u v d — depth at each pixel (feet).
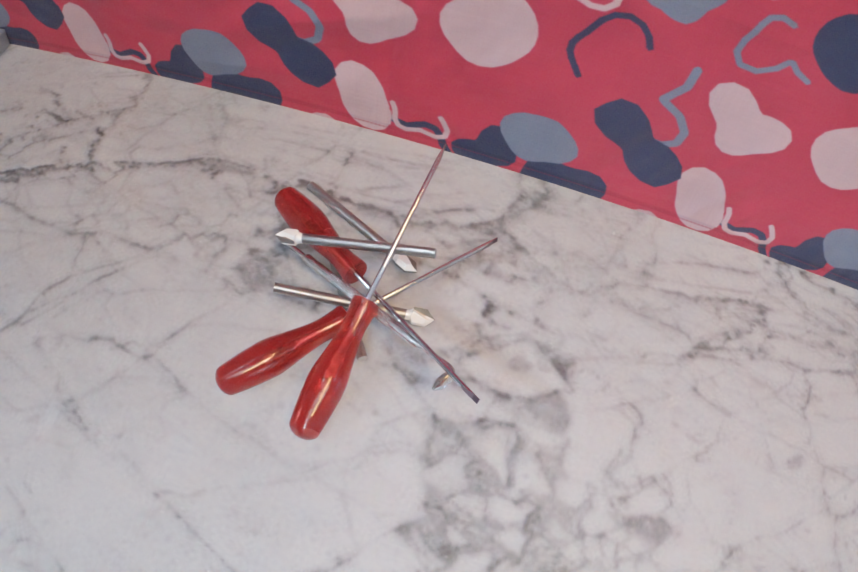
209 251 1.372
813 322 1.435
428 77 1.402
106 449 1.144
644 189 1.476
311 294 1.296
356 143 1.549
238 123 1.550
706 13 1.091
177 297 1.313
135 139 1.501
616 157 1.428
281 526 1.119
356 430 1.220
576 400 1.290
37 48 1.635
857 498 1.230
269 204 1.443
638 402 1.300
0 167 1.429
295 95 1.549
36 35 1.593
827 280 1.500
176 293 1.317
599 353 1.345
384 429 1.226
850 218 1.337
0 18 1.568
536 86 1.342
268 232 1.408
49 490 1.090
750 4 1.046
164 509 1.106
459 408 1.261
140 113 1.543
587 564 1.135
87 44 1.578
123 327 1.267
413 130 1.539
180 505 1.114
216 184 1.457
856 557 1.165
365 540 1.123
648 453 1.249
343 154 1.530
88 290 1.298
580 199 1.533
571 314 1.383
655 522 1.182
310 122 1.569
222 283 1.339
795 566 1.152
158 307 1.297
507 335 1.345
